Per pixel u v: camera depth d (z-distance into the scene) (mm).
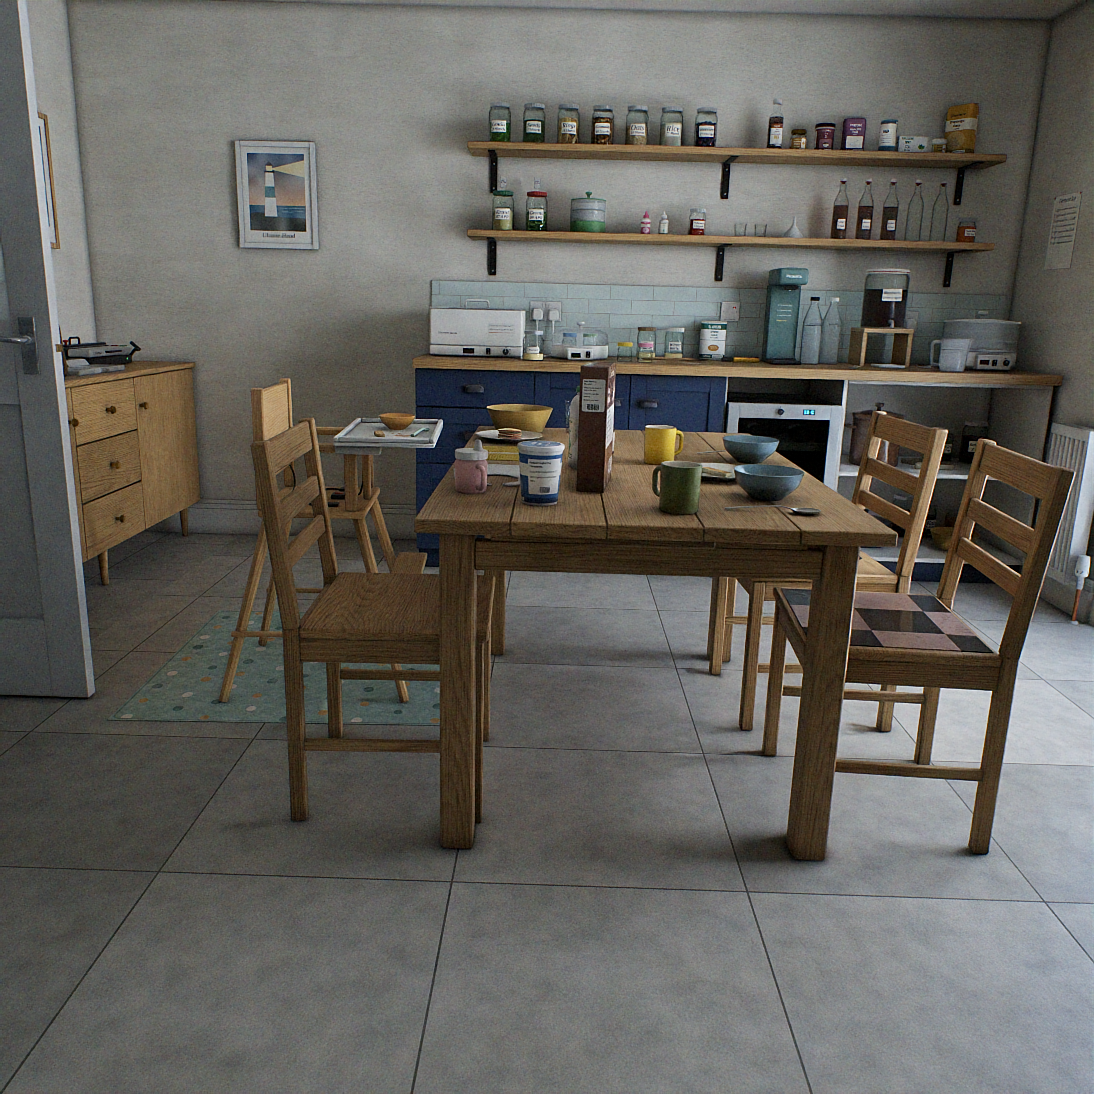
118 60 4118
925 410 4391
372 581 2323
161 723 2549
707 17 4032
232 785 2235
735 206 4220
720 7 3960
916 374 3798
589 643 3245
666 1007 1561
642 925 1767
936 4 3848
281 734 2504
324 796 2196
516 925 1757
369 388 4452
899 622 2112
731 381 4412
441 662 1892
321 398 4467
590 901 1834
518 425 2879
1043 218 4032
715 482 2175
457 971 1632
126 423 3753
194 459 4469
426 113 4148
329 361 4424
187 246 4307
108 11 4070
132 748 2404
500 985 1601
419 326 4376
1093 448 3482
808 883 1911
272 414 2683
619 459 2470
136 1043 1456
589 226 4073
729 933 1751
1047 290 3981
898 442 2637
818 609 1854
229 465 4556
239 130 4179
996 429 4304
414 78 4113
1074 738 2608
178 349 4423
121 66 4123
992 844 2071
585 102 4125
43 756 2350
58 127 4034
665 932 1749
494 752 2435
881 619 2130
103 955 1648
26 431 2494
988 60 4053
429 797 2204
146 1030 1482
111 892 1822
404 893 1843
